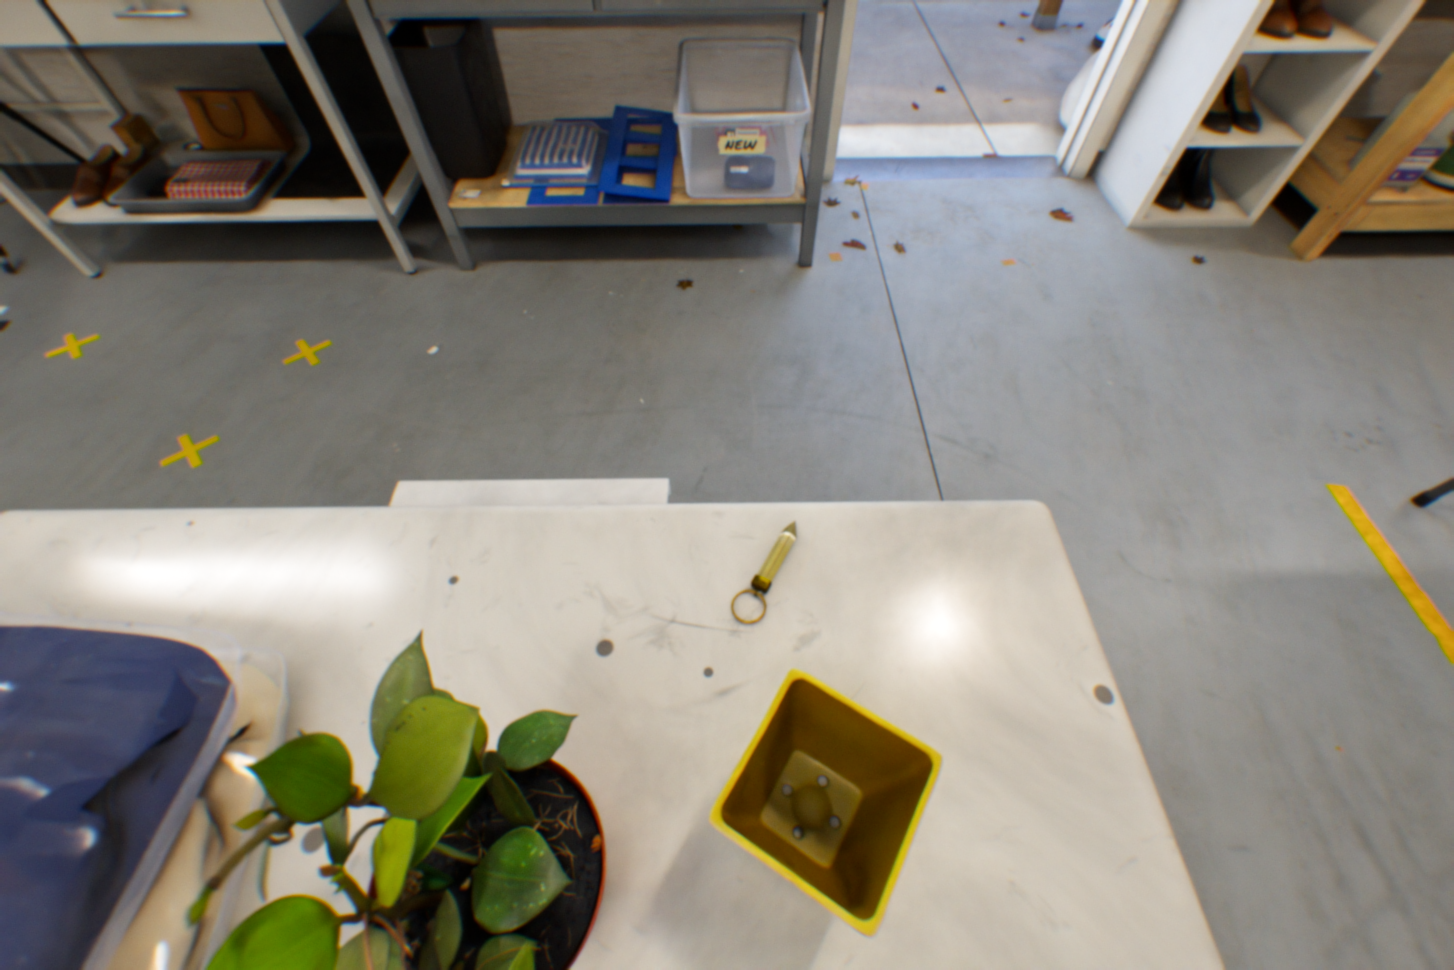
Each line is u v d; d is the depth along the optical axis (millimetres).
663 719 396
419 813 184
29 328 1915
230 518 491
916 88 2879
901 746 313
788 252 2118
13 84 2104
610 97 2151
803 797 364
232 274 2071
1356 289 1972
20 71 2072
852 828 352
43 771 277
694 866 349
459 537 479
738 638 428
